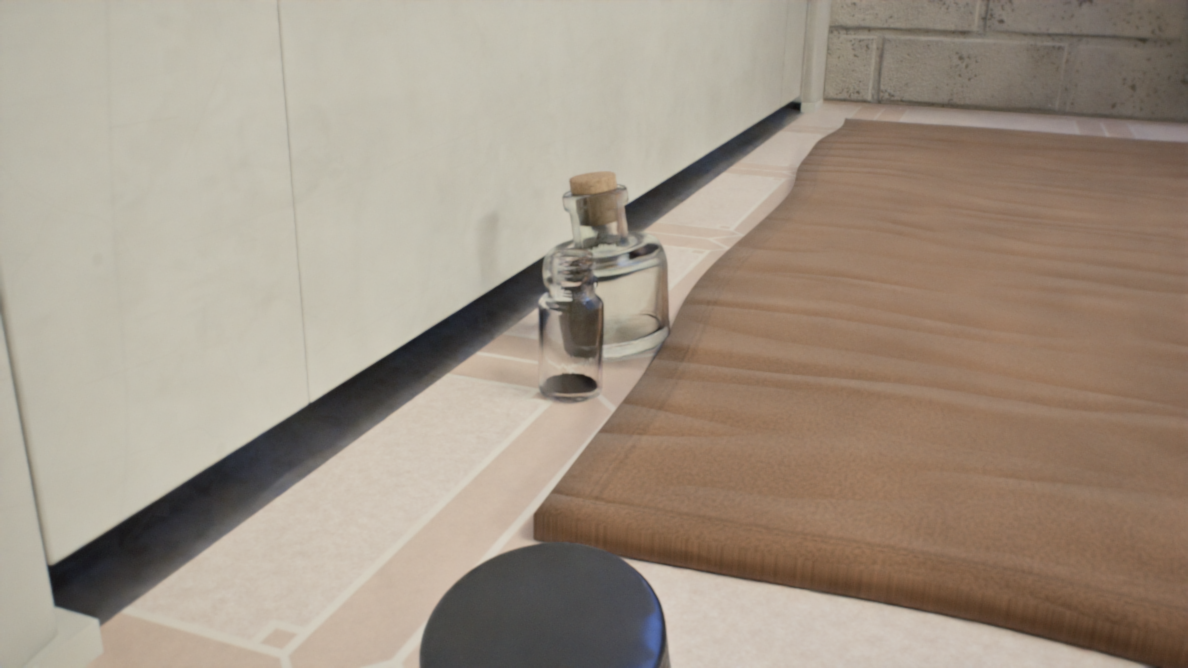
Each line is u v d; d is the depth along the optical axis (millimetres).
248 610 266
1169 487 319
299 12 312
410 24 371
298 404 337
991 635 262
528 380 411
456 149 415
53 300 241
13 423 221
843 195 696
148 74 259
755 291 494
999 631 263
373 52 351
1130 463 336
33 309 237
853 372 402
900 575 270
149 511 303
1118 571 273
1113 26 1097
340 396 384
